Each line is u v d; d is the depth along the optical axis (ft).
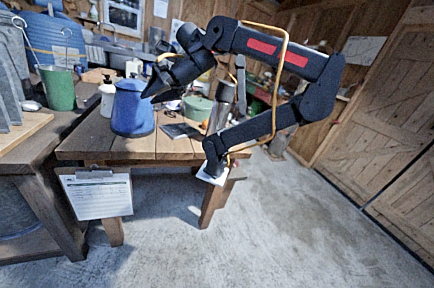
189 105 2.488
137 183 3.913
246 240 3.384
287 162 7.392
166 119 2.355
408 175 4.352
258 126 1.069
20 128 1.322
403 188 4.438
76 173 1.468
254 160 6.687
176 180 4.422
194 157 1.837
